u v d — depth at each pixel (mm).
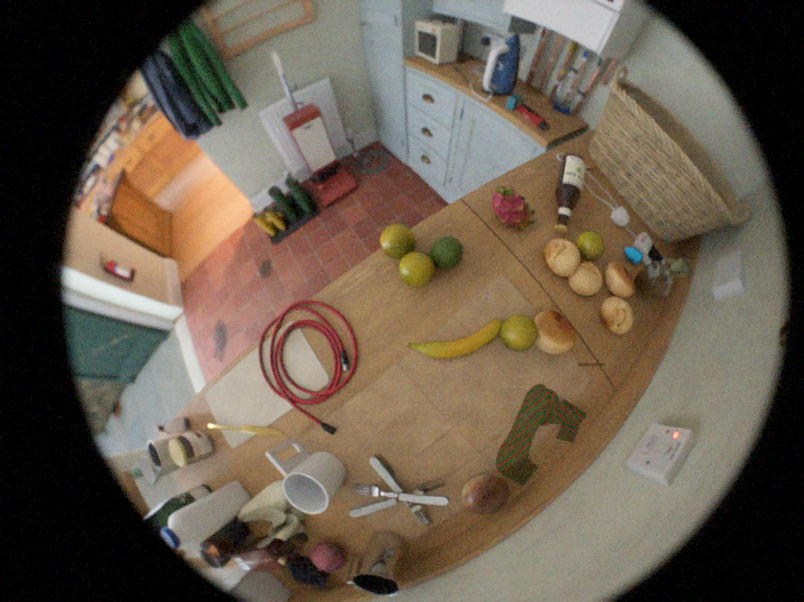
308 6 518
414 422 380
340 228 1518
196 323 1284
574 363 414
